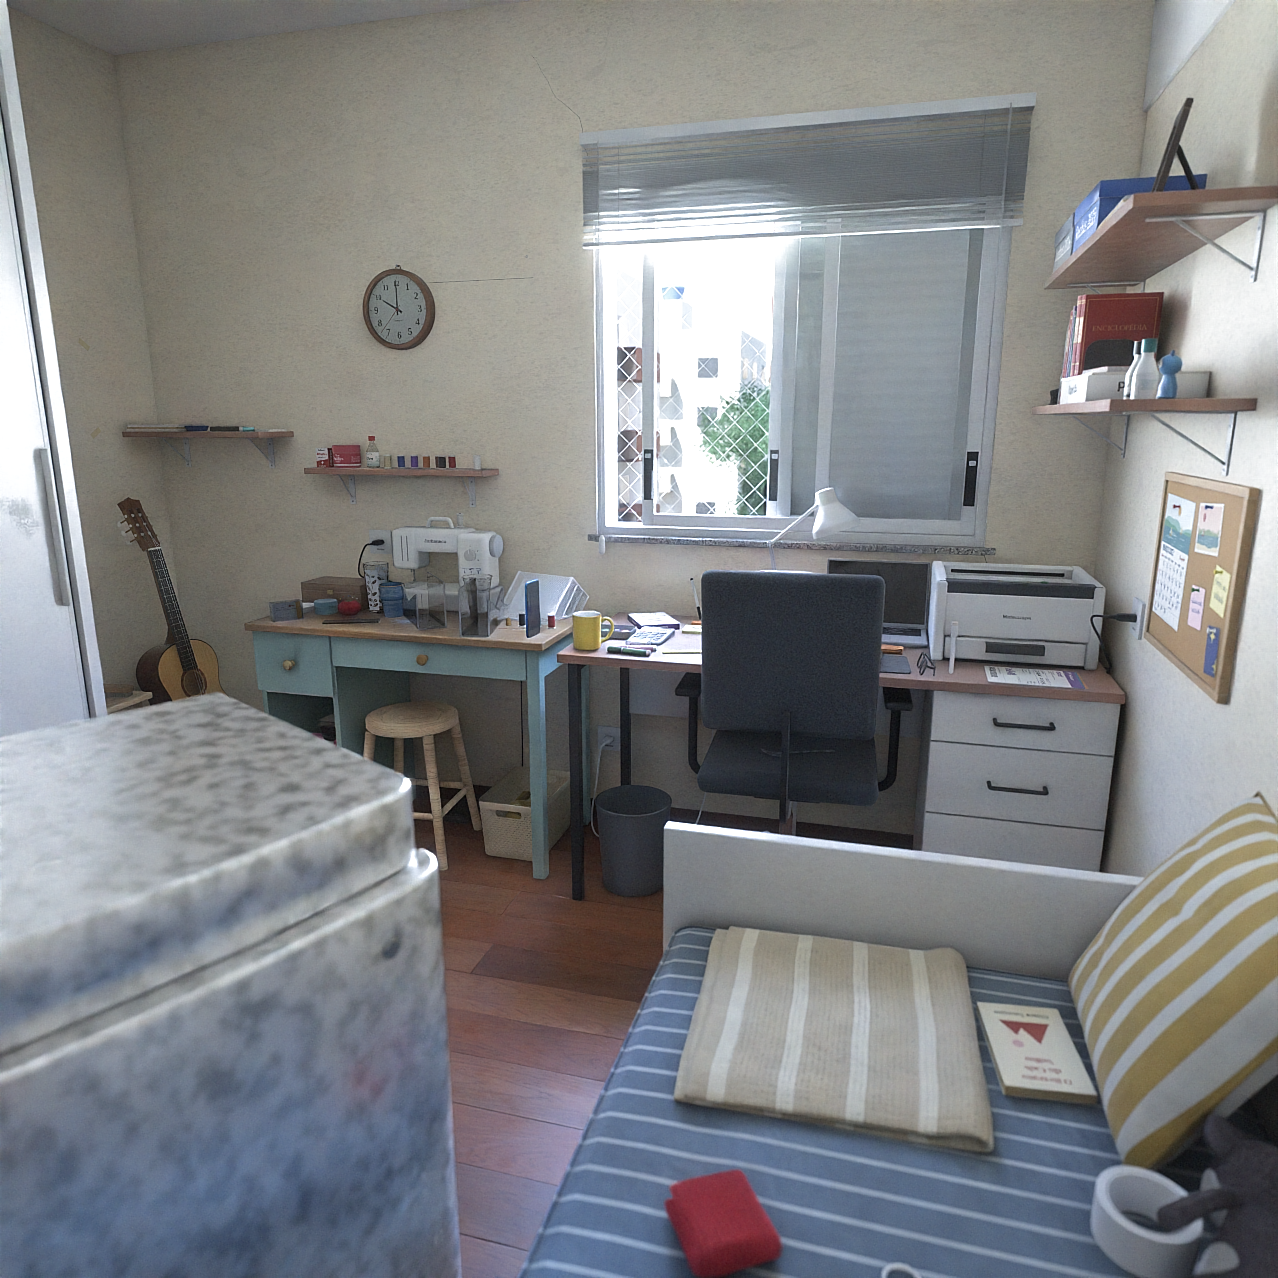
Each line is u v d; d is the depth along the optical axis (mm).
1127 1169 1024
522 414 2982
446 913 2604
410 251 2962
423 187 2903
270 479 3294
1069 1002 1407
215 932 834
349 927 917
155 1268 806
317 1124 918
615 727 3134
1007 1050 1269
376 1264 1012
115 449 3198
